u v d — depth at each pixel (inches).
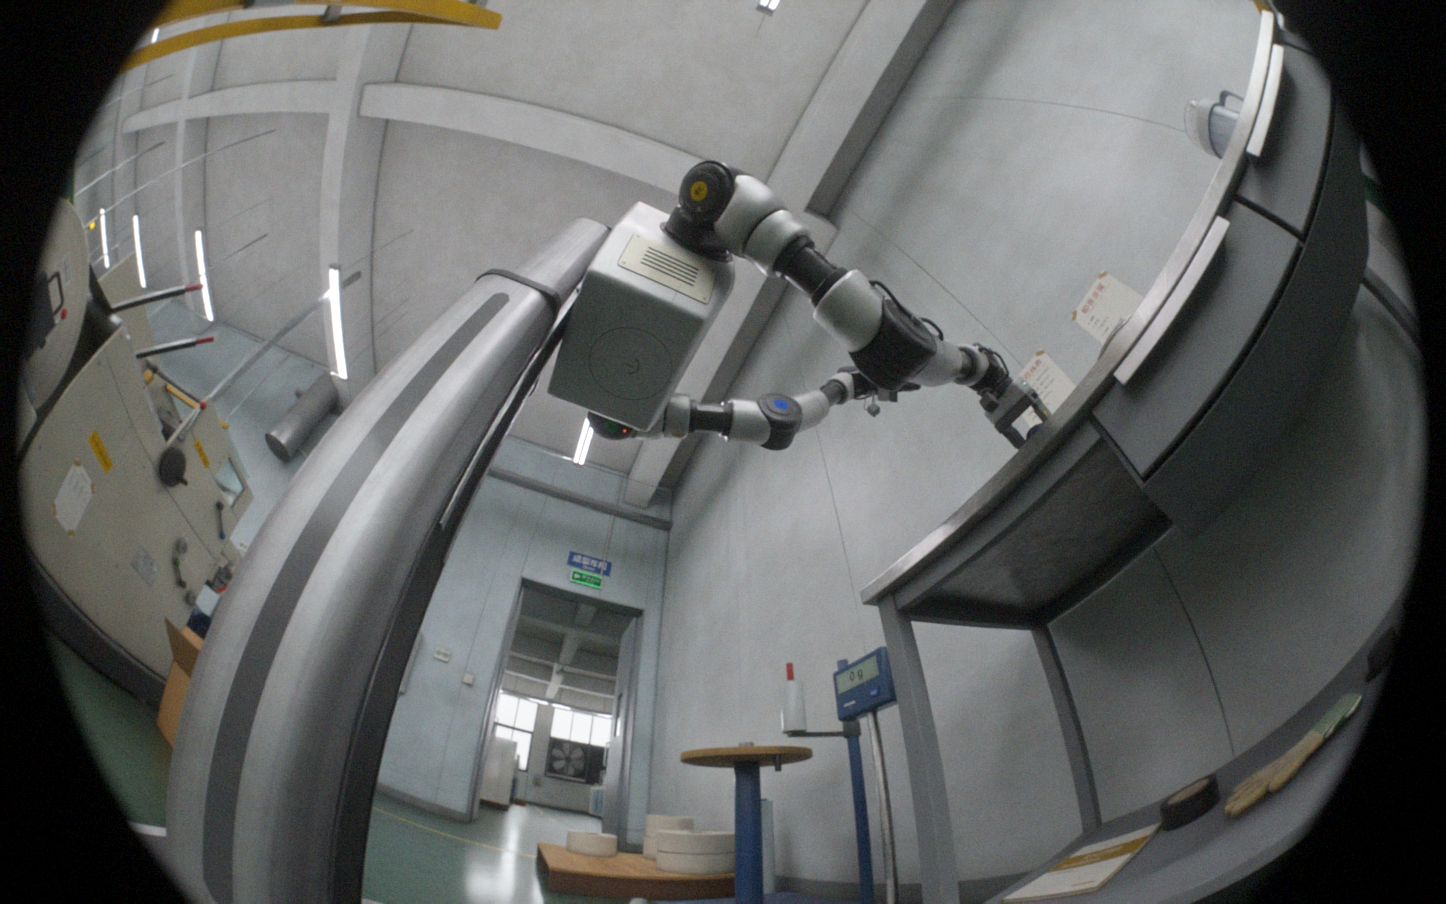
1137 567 27.54
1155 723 18.65
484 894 28.03
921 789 18.05
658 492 227.42
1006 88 58.12
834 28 94.31
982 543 22.51
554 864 44.05
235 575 4.85
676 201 137.65
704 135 121.96
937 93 85.16
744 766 50.16
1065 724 25.73
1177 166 24.58
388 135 106.06
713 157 127.23
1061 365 43.37
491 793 185.17
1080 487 21.60
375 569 7.30
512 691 447.21
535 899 32.29
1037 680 33.51
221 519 37.51
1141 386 14.42
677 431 32.60
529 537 174.98
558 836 114.81
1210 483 14.09
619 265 19.74
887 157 106.63
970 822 30.72
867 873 32.18
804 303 137.07
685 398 32.69
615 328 20.91
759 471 128.88
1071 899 7.35
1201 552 21.03
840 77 93.20
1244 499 17.60
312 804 3.28
